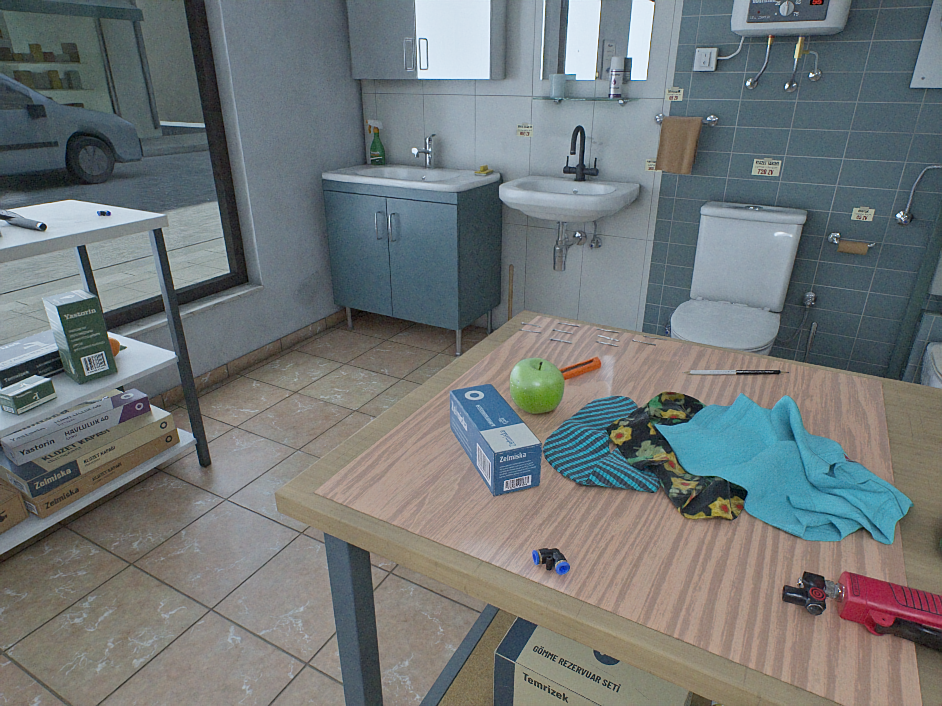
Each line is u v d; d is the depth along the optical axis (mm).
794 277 2539
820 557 614
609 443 804
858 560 610
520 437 706
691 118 2433
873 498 666
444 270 2841
